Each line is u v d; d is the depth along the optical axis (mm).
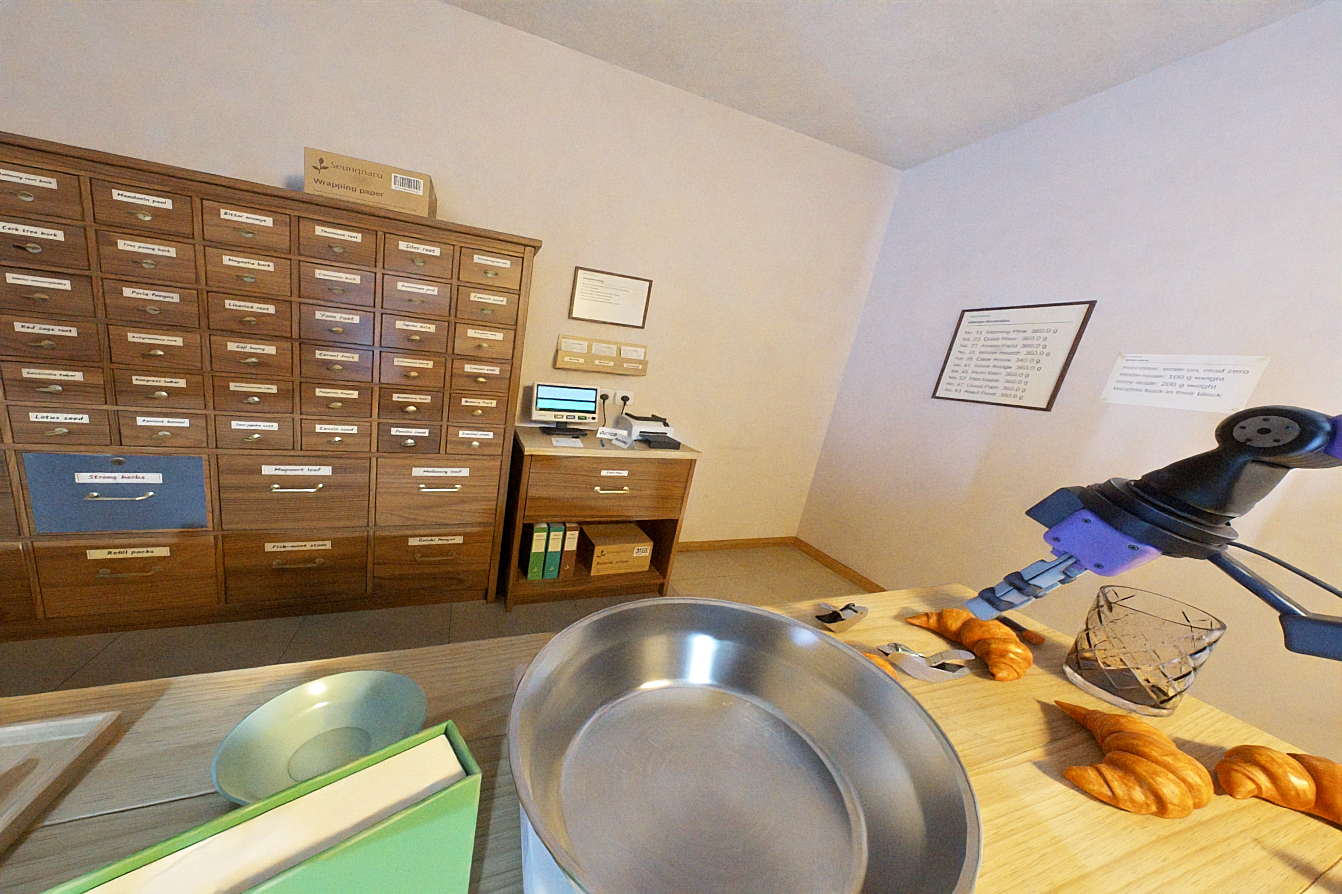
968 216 1901
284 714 349
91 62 1229
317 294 1272
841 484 2421
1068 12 1230
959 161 1956
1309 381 1101
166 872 109
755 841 255
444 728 157
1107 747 408
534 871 241
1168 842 345
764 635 379
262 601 1469
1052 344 1587
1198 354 1271
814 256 2185
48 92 1219
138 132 1297
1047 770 401
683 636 386
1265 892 315
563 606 1793
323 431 1379
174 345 1199
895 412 2151
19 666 1215
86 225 1076
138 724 349
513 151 1627
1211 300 1257
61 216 1059
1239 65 1243
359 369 1363
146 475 1261
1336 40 1102
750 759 309
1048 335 1600
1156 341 1351
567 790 273
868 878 238
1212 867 329
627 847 244
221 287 1197
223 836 118
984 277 1823
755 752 315
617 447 1684
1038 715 471
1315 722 1057
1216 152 1269
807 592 2140
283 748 333
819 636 358
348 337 1328
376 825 122
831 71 1563
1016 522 1652
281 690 397
